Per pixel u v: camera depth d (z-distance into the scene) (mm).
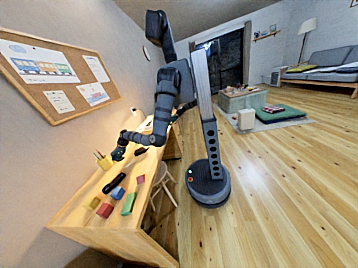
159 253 508
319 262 569
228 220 821
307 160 1053
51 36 625
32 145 474
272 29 3252
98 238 473
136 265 746
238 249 683
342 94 1889
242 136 1640
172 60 531
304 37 2661
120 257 667
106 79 958
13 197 404
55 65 606
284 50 3494
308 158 1068
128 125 1151
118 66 1185
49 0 652
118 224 383
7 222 382
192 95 536
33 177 459
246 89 2480
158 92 421
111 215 420
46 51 579
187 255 721
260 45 3489
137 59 1694
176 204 1002
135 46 1718
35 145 482
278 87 3081
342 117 1418
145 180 529
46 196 484
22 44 497
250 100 2256
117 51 1222
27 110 480
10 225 387
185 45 3681
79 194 571
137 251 531
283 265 590
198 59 496
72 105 650
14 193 407
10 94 444
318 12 2476
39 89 523
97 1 1064
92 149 727
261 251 652
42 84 537
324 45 2488
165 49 518
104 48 1029
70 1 784
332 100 1814
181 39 3526
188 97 545
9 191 398
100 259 643
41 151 497
